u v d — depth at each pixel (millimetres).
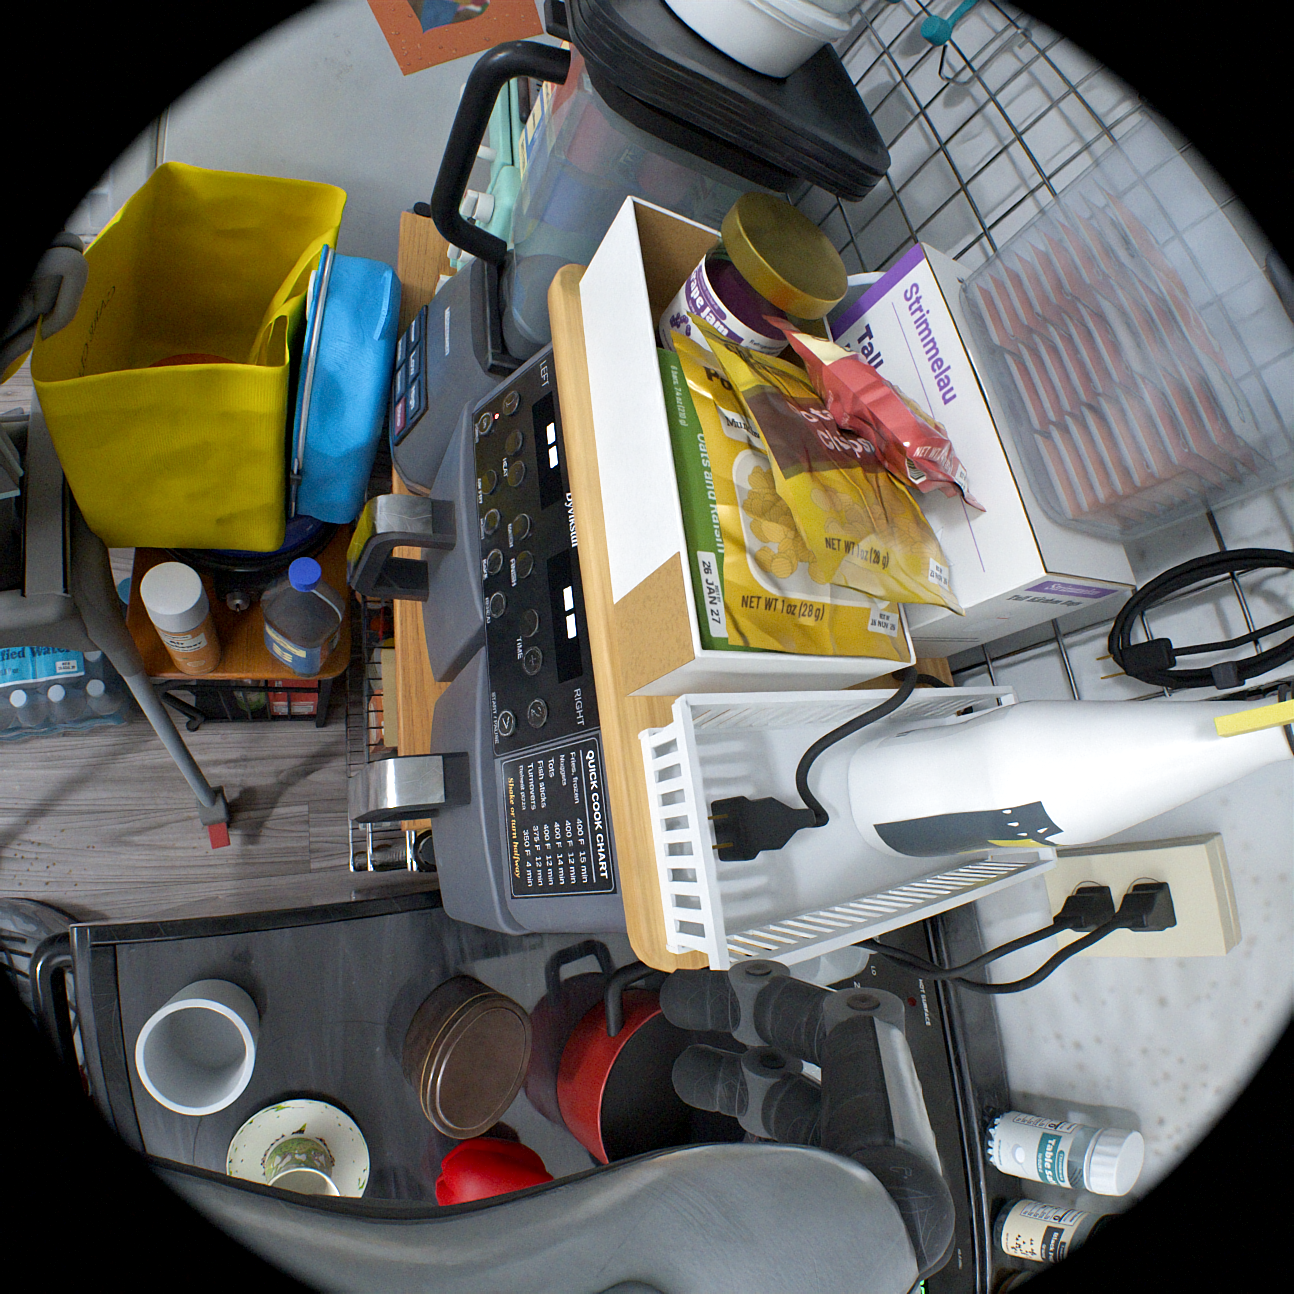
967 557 306
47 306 409
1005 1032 484
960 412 308
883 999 104
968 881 328
